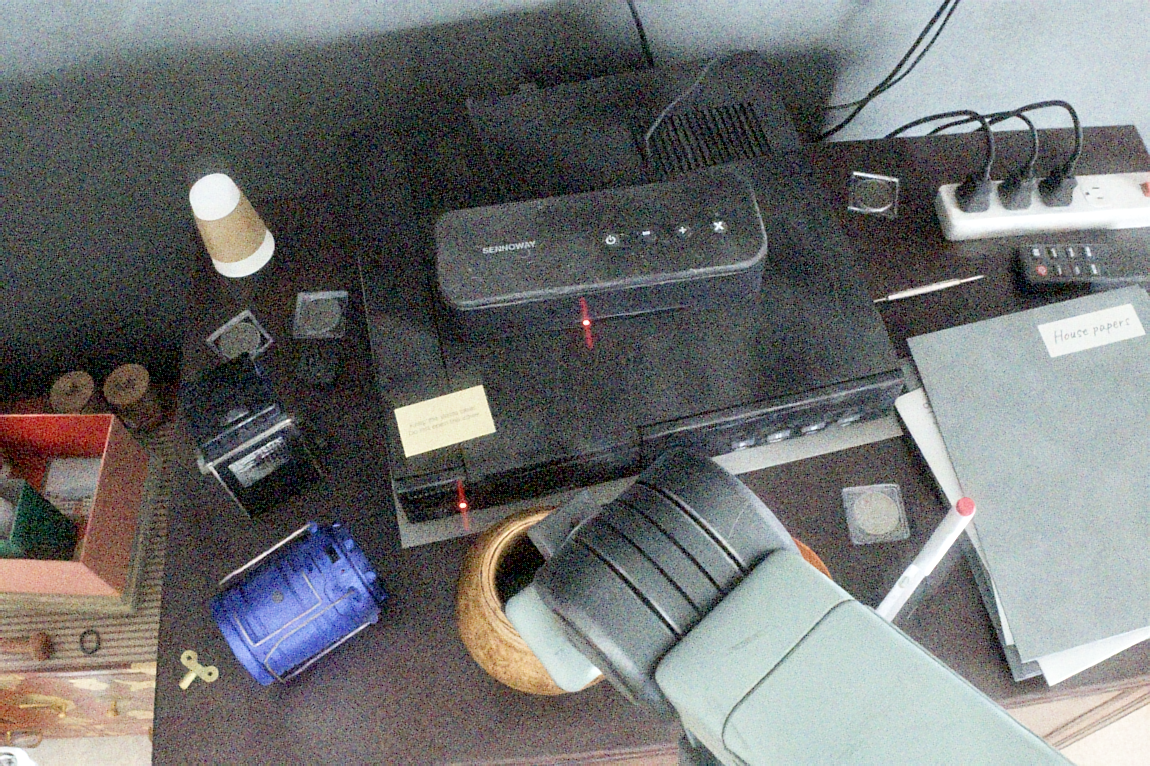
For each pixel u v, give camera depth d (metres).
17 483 1.317
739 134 0.988
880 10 1.152
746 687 0.301
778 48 1.197
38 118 1.185
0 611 1.449
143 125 1.218
